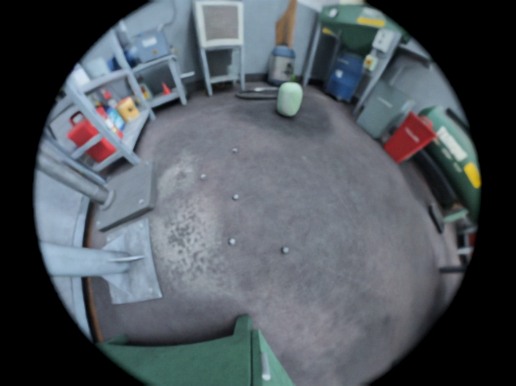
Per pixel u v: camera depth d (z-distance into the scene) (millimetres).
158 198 422
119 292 211
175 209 406
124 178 411
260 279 316
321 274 322
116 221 316
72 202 207
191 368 71
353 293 278
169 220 384
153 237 347
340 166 555
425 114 365
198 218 397
